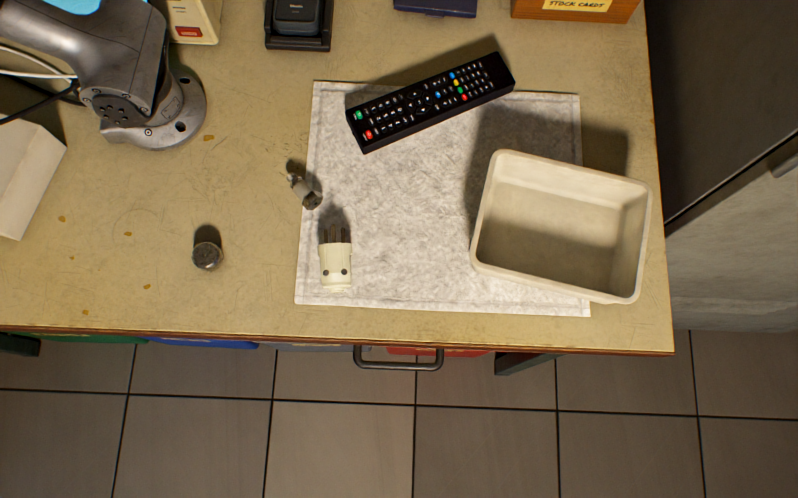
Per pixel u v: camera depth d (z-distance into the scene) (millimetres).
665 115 756
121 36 571
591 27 751
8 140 627
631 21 755
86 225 662
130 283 645
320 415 1382
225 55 726
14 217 634
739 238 732
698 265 858
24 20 529
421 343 637
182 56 724
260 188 680
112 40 567
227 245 660
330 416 1382
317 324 639
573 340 642
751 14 579
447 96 691
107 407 1373
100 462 1341
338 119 703
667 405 1410
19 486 1322
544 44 743
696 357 1444
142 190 675
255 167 686
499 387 1411
